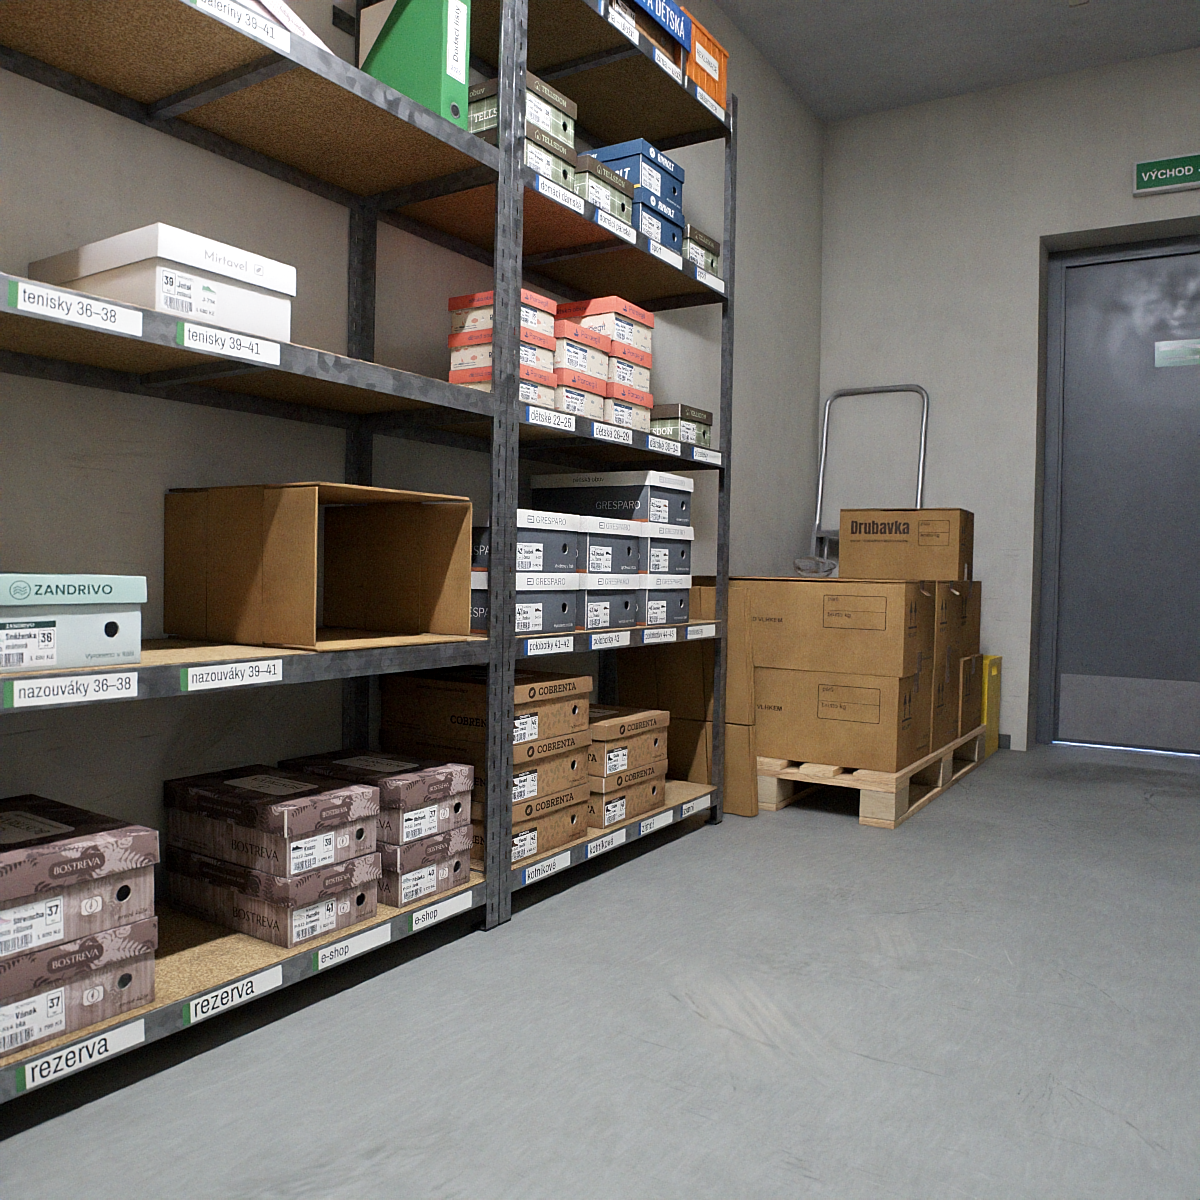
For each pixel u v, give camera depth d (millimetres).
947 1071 1374
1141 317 3937
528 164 1955
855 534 3573
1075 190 3830
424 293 2262
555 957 1773
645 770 2426
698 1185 1107
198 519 1661
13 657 1151
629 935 1889
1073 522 4090
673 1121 1241
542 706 2061
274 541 1558
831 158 4360
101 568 1631
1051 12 3414
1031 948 1841
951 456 4109
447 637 1821
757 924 1959
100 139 1595
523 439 2452
